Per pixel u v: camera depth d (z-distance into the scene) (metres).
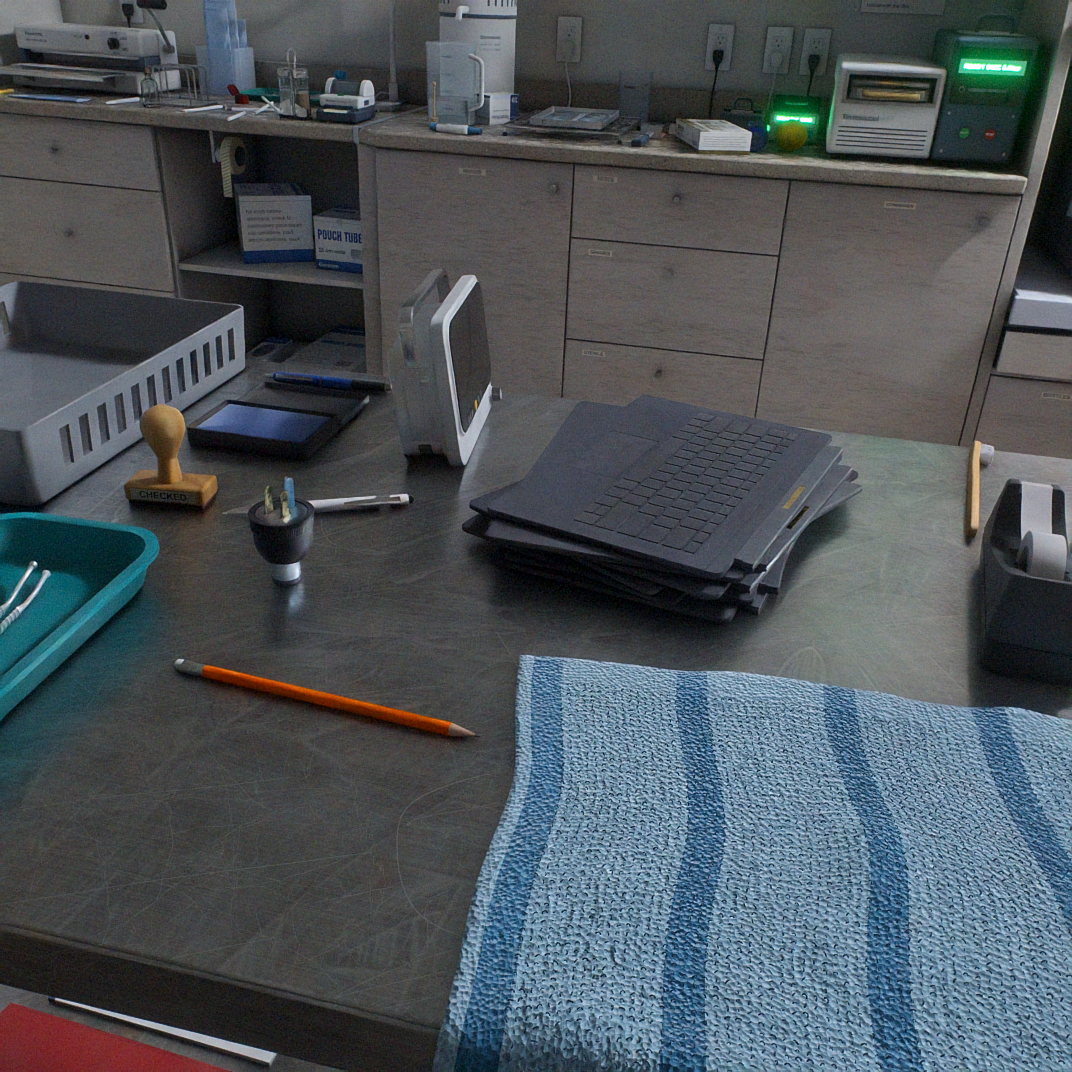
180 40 3.289
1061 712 0.608
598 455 0.817
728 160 2.455
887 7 2.794
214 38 3.111
